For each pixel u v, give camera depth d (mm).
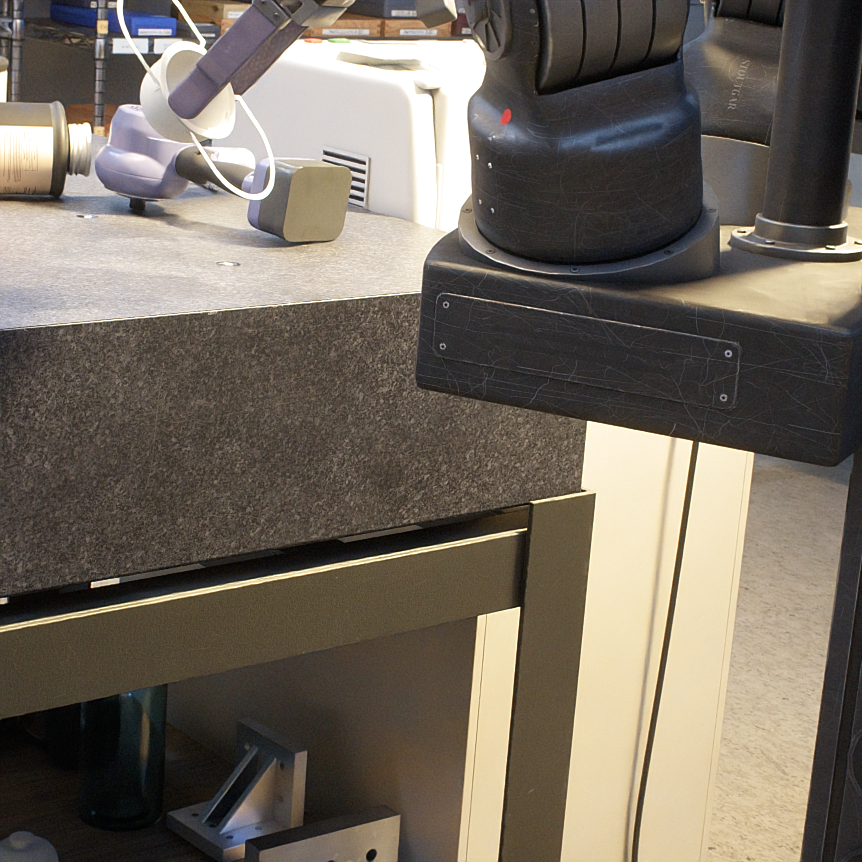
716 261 1264
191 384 1572
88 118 4611
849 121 1337
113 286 1624
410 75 2022
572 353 1210
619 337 1195
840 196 1349
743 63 1479
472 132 1227
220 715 2454
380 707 2208
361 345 1666
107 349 1518
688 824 2360
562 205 1199
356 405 1679
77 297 1576
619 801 2274
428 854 2172
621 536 2170
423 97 2010
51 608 1567
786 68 1333
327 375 1652
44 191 1977
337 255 1816
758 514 4212
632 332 1191
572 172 1186
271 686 2364
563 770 1931
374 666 2208
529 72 1169
